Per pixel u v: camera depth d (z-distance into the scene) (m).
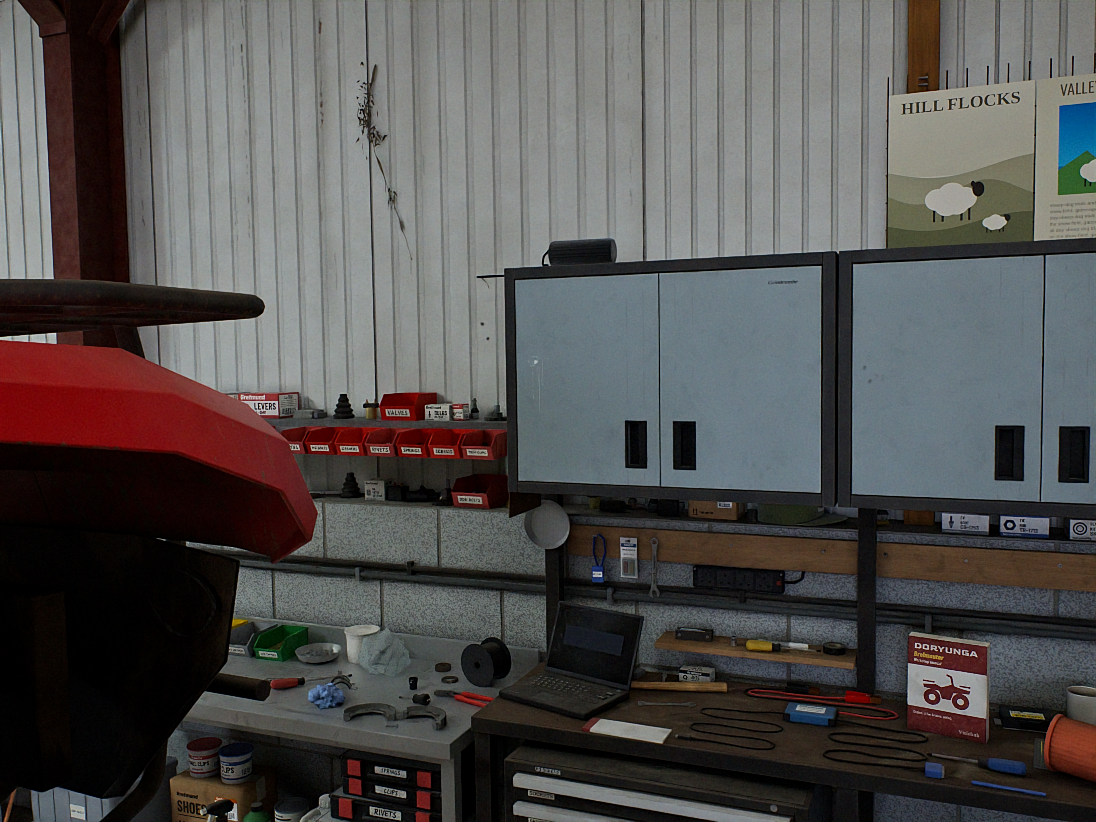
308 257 3.560
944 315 2.220
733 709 2.543
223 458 0.740
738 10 2.910
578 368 2.571
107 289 0.846
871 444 2.299
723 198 2.968
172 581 1.126
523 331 2.625
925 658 2.371
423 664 3.153
